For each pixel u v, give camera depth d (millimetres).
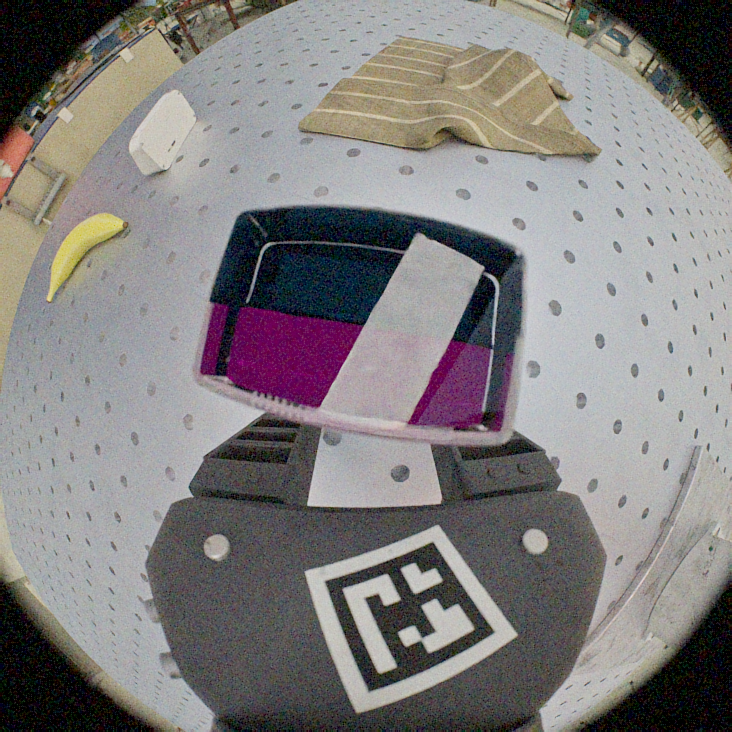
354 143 196
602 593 141
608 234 175
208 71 239
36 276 222
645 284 168
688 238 168
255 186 197
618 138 187
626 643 110
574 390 166
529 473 66
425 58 209
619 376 163
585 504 155
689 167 178
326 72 214
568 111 193
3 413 207
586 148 167
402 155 192
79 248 188
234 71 230
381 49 217
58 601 164
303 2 274
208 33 1550
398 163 191
